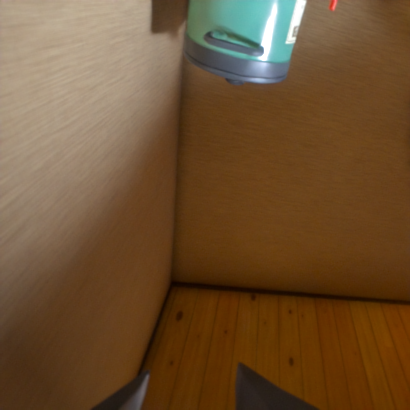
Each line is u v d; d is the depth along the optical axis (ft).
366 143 2.812
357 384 3.687
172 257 3.703
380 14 2.104
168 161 2.428
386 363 4.017
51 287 1.069
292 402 0.306
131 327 2.369
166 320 3.678
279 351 3.743
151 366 3.250
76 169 1.053
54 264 1.052
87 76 0.999
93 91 1.055
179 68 2.157
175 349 3.439
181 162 2.790
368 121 2.660
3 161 0.730
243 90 2.389
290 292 4.429
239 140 2.684
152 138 1.863
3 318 0.863
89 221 1.238
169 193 2.729
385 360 4.047
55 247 1.033
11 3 0.664
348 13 2.085
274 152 2.797
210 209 3.213
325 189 3.150
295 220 3.427
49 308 1.090
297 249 3.786
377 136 2.770
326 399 3.454
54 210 0.977
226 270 3.969
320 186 3.117
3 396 0.943
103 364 1.877
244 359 3.553
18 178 0.790
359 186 3.161
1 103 0.689
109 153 1.289
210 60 1.319
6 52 0.675
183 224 3.333
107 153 1.270
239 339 3.728
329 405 3.414
